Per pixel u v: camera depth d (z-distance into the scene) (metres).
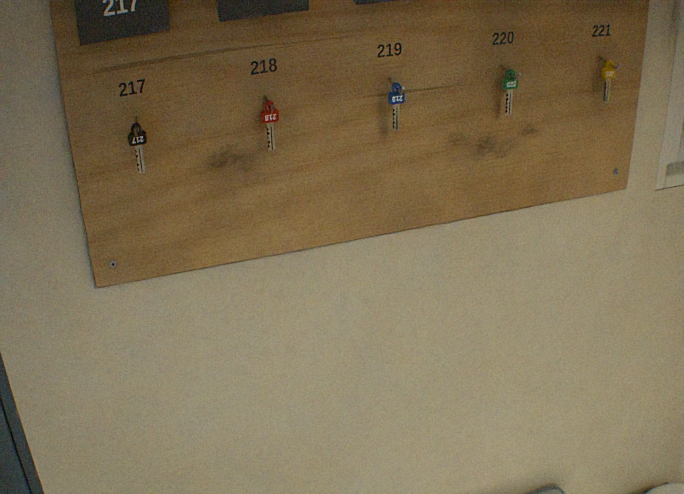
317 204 1.015
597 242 1.202
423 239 1.105
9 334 0.991
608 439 1.443
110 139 0.898
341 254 1.078
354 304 1.122
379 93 0.968
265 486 1.238
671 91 1.111
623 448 1.473
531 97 1.030
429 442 1.295
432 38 0.953
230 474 1.207
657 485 1.580
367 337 1.156
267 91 0.927
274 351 1.121
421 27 0.943
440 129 1.014
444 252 1.125
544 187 1.103
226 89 0.912
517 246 1.158
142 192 0.940
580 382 1.340
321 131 0.970
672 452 1.540
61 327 1.009
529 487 1.434
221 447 1.176
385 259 1.102
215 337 1.083
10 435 1.070
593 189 1.131
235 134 0.941
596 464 1.468
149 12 0.812
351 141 0.987
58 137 0.894
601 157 1.108
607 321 1.290
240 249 1.013
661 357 1.381
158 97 0.893
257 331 1.098
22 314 0.984
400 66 0.959
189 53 0.880
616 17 1.009
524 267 1.180
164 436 1.138
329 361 1.157
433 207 1.066
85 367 1.047
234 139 0.943
